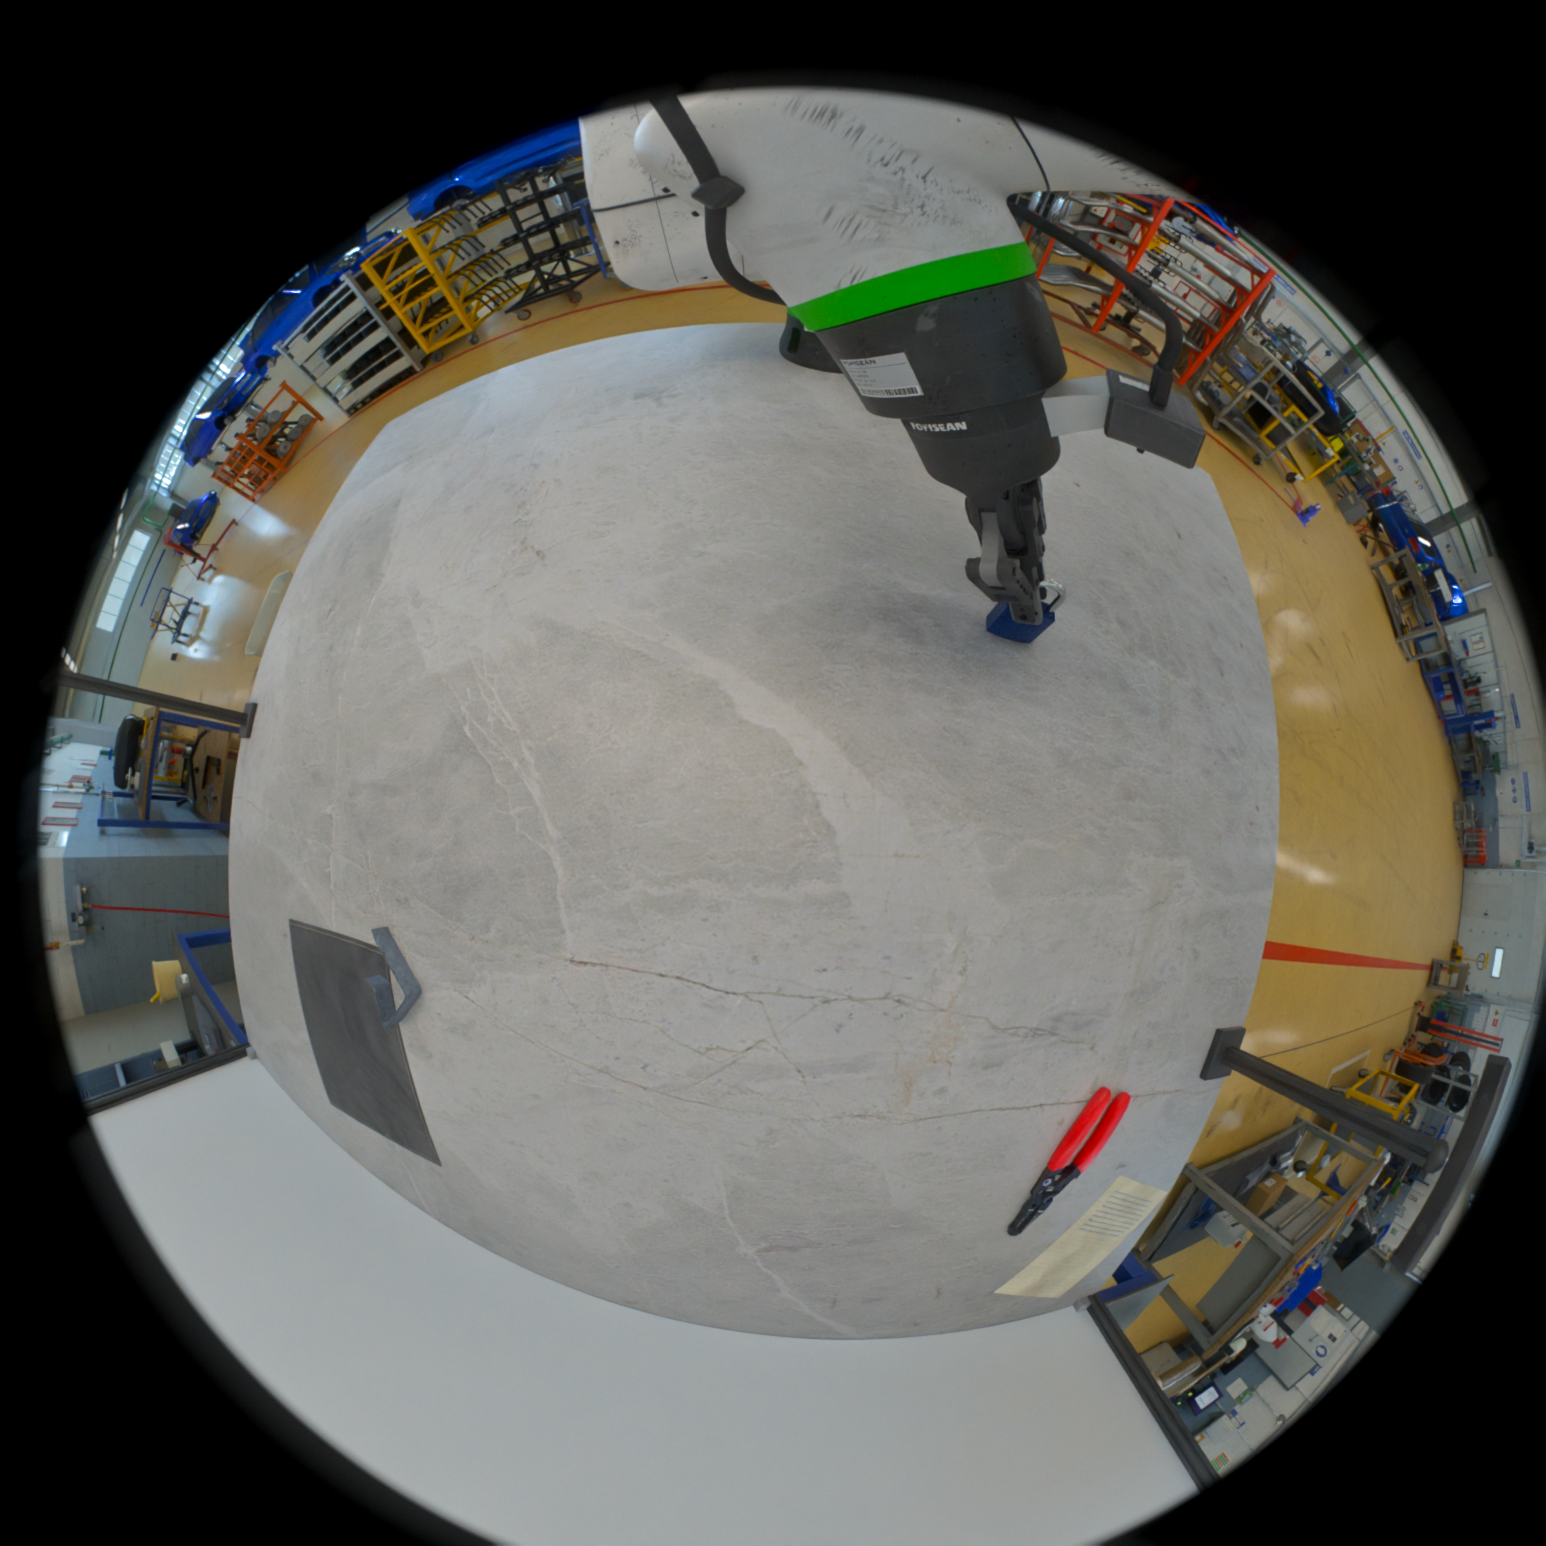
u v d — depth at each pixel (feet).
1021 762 0.970
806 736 0.970
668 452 0.970
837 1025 0.970
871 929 0.970
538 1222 0.970
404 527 0.970
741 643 0.970
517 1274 0.918
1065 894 0.970
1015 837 0.970
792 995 0.970
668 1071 0.970
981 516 0.538
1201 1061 0.970
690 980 0.970
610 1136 0.970
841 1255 0.970
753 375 0.970
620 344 0.970
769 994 0.970
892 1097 0.970
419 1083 0.970
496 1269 0.891
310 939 0.967
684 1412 0.525
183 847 1.912
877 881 0.970
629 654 0.970
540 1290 0.890
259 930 0.970
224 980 2.541
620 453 0.970
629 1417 0.444
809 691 0.970
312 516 3.791
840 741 0.970
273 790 0.970
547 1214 0.970
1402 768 3.791
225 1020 1.250
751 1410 0.581
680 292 3.791
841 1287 0.970
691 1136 0.970
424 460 0.970
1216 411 3.260
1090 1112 0.928
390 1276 0.544
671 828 0.970
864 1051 0.970
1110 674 0.970
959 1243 0.970
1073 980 0.970
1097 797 0.970
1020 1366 0.696
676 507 0.970
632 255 0.342
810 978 0.970
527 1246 0.970
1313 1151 3.791
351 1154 0.970
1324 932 3.791
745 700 0.970
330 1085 0.967
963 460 0.439
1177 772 0.970
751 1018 0.970
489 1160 0.970
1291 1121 3.791
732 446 0.970
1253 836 0.970
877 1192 0.970
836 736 0.970
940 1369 0.769
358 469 0.970
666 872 0.970
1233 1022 0.970
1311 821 3.791
